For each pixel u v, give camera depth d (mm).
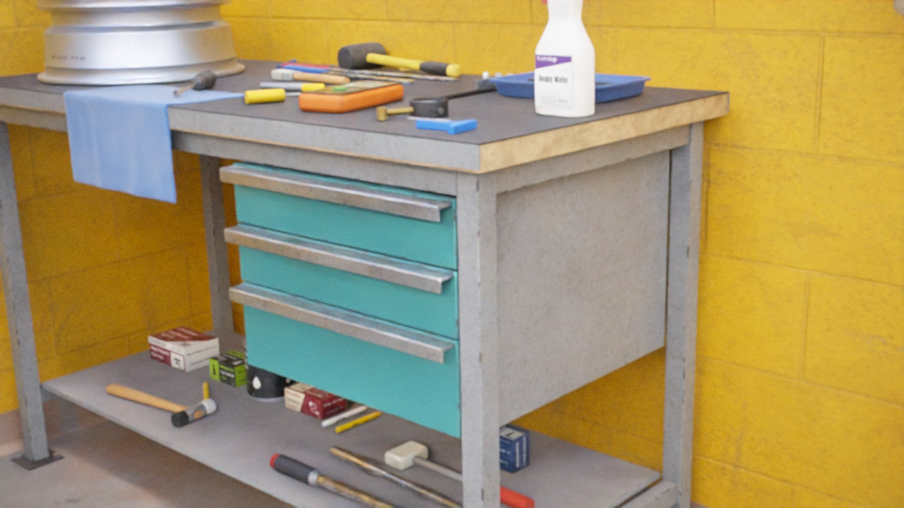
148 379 2620
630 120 1701
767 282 1962
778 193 1913
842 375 1902
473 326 1561
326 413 2367
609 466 2118
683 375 2014
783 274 1938
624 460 2261
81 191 2745
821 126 1836
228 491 2474
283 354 1875
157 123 1930
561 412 2349
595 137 1639
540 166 1606
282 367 1885
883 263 1813
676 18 1975
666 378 2040
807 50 1826
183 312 3028
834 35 1790
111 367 2704
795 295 1931
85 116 2087
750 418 2042
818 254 1886
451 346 1587
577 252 1775
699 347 2085
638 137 1786
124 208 2842
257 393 2471
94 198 2775
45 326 2730
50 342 2747
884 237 1803
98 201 2784
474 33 2295
